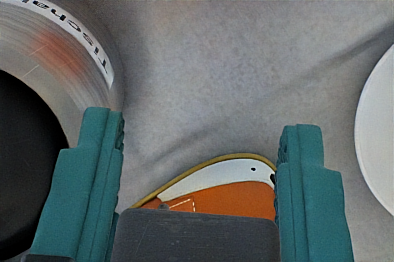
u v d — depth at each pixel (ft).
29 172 1.313
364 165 1.764
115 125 0.858
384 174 1.788
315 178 0.807
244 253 0.566
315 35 1.756
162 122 1.810
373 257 1.895
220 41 1.761
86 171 0.792
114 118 0.868
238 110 1.801
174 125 1.812
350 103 1.798
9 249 1.519
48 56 1.302
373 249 1.891
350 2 1.737
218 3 1.738
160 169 1.841
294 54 1.767
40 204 1.343
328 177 0.811
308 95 1.792
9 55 1.274
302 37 1.757
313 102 1.797
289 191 0.795
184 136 1.820
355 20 1.748
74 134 1.304
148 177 1.846
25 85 1.318
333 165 1.837
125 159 1.833
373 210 1.866
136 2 1.738
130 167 1.839
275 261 0.564
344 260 0.723
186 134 1.818
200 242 0.571
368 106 1.736
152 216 0.588
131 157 1.832
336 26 1.751
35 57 1.286
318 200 0.783
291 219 0.764
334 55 1.766
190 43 1.762
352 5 1.739
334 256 0.725
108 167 0.805
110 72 1.570
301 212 0.772
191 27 1.753
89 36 1.559
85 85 1.329
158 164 1.838
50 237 0.720
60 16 1.520
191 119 1.808
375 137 1.767
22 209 1.333
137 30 1.754
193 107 1.800
